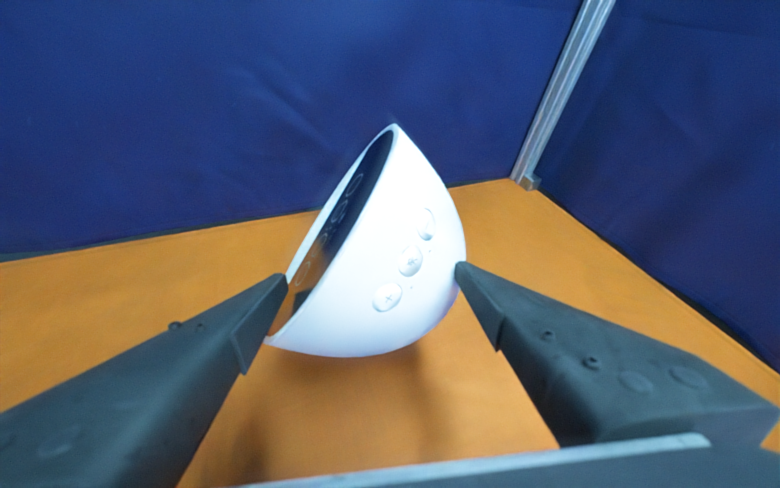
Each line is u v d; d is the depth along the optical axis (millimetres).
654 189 261
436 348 202
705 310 302
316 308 82
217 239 264
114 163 215
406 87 259
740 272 223
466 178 377
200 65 193
